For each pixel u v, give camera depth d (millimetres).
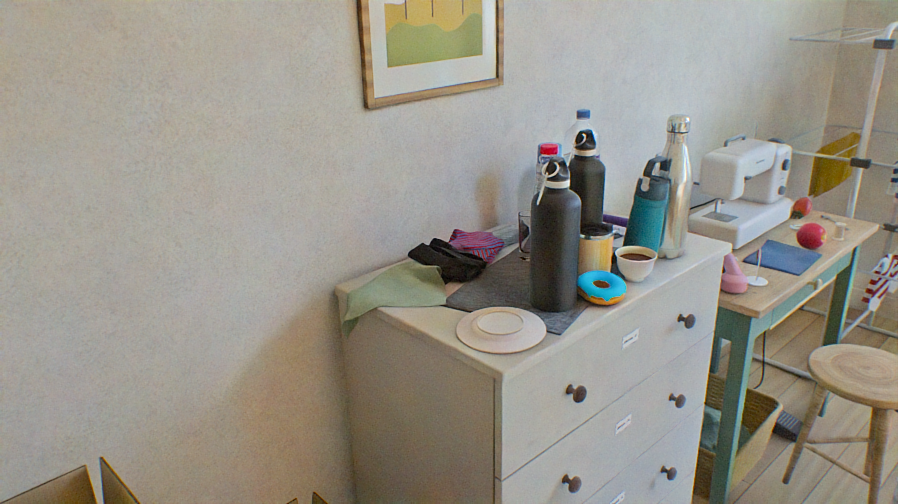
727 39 2344
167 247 1178
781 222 2251
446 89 1502
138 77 1075
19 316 1046
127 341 1172
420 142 1511
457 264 1425
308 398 1479
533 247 1253
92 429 1169
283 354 1404
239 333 1320
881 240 3145
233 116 1199
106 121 1060
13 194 999
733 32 2361
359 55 1345
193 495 1342
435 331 1231
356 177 1416
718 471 1973
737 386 1848
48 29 976
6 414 1069
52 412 1116
